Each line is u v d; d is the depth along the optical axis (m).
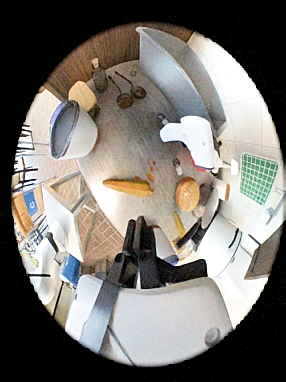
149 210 0.241
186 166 0.238
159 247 0.173
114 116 0.138
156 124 0.177
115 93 0.106
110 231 1.205
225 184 0.227
